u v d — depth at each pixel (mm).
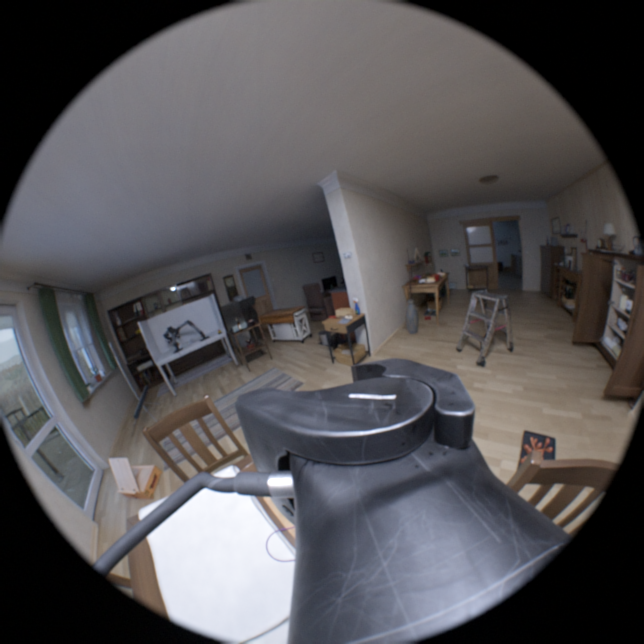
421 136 992
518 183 1415
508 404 943
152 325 2594
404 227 3162
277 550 209
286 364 2872
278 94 513
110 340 2293
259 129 798
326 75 406
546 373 912
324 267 6694
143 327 2181
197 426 1681
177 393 2521
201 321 3289
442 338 2367
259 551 201
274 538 242
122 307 2598
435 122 749
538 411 693
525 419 727
